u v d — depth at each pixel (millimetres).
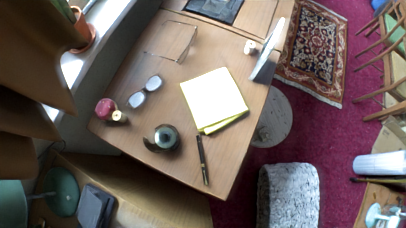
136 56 579
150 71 565
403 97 871
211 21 612
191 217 607
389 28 1016
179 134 515
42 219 434
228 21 607
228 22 608
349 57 1453
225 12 617
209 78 544
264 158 1235
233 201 1163
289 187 936
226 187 477
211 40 592
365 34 1528
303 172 983
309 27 1521
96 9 506
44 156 511
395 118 1098
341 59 1434
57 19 217
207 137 512
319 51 1453
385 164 850
